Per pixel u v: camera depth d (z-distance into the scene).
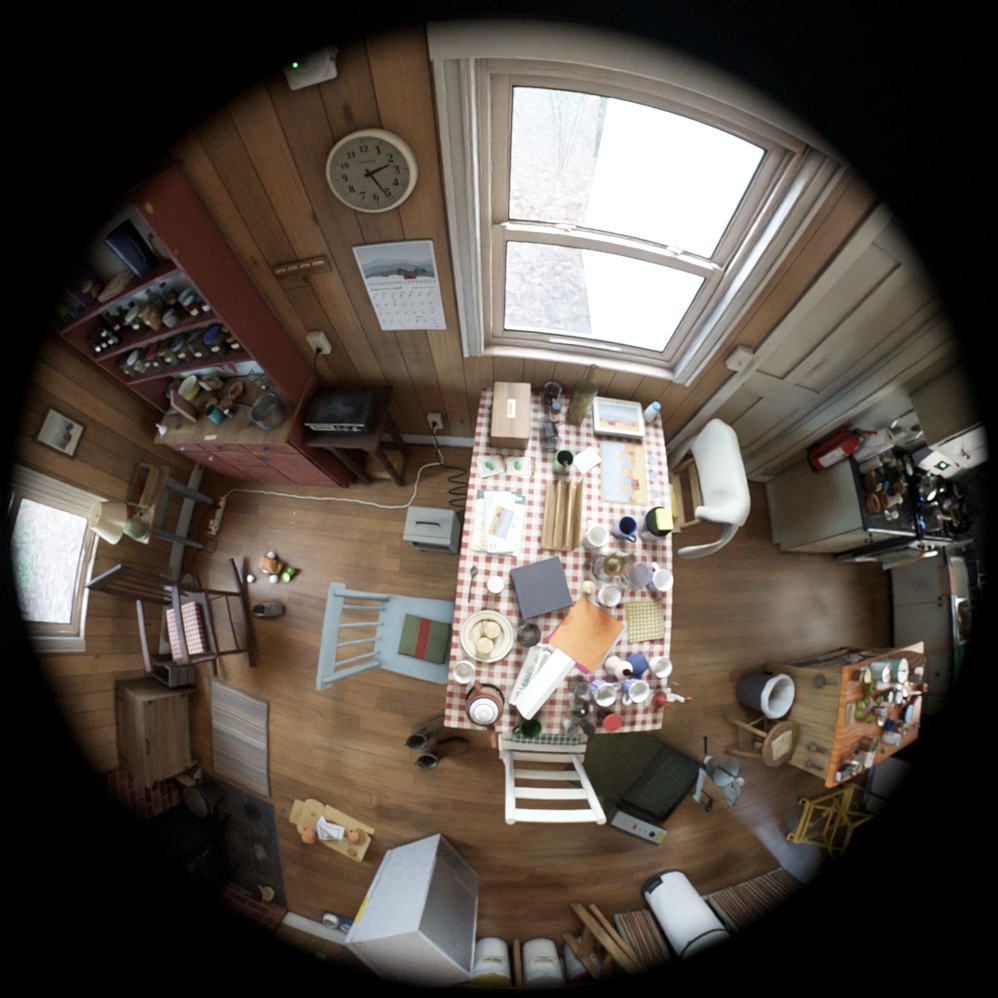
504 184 0.695
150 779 0.971
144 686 1.296
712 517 1.300
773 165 0.420
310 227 0.724
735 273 0.785
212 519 2.001
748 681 1.685
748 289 0.784
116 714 1.074
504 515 1.325
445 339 1.281
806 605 1.921
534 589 1.221
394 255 0.870
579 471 1.407
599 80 0.344
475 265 0.912
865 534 1.353
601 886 1.316
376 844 1.427
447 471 2.206
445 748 1.612
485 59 0.320
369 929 0.691
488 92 0.402
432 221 0.755
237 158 0.430
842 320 0.825
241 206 0.582
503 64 0.331
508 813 0.868
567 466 1.271
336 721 1.709
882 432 1.085
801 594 1.950
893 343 0.765
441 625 1.488
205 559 1.985
